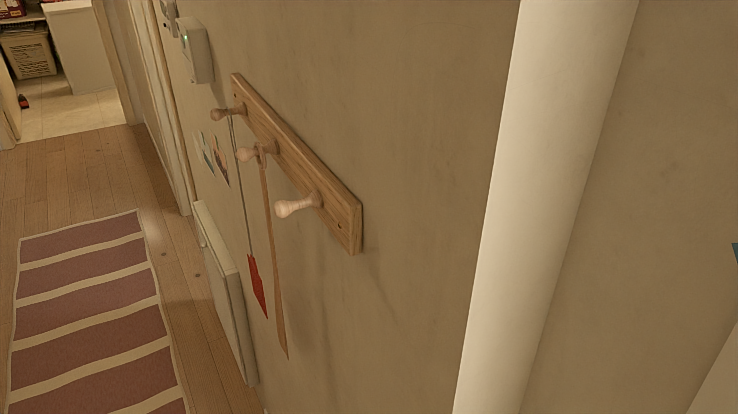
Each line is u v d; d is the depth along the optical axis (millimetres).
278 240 951
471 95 328
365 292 606
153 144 3930
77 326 2392
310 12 525
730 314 317
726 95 285
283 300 1064
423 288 465
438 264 428
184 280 2662
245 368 1801
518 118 316
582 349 444
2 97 3788
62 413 2016
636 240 364
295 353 1105
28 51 4948
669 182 330
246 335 1720
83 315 2450
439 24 338
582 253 414
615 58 332
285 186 801
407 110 405
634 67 330
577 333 445
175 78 1672
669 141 322
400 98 409
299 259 848
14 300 2528
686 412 366
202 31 1011
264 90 759
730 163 293
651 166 338
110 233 2987
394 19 385
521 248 394
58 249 2864
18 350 2270
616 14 311
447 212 393
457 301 416
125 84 4022
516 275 411
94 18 4526
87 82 4740
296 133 677
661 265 352
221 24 890
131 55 3493
